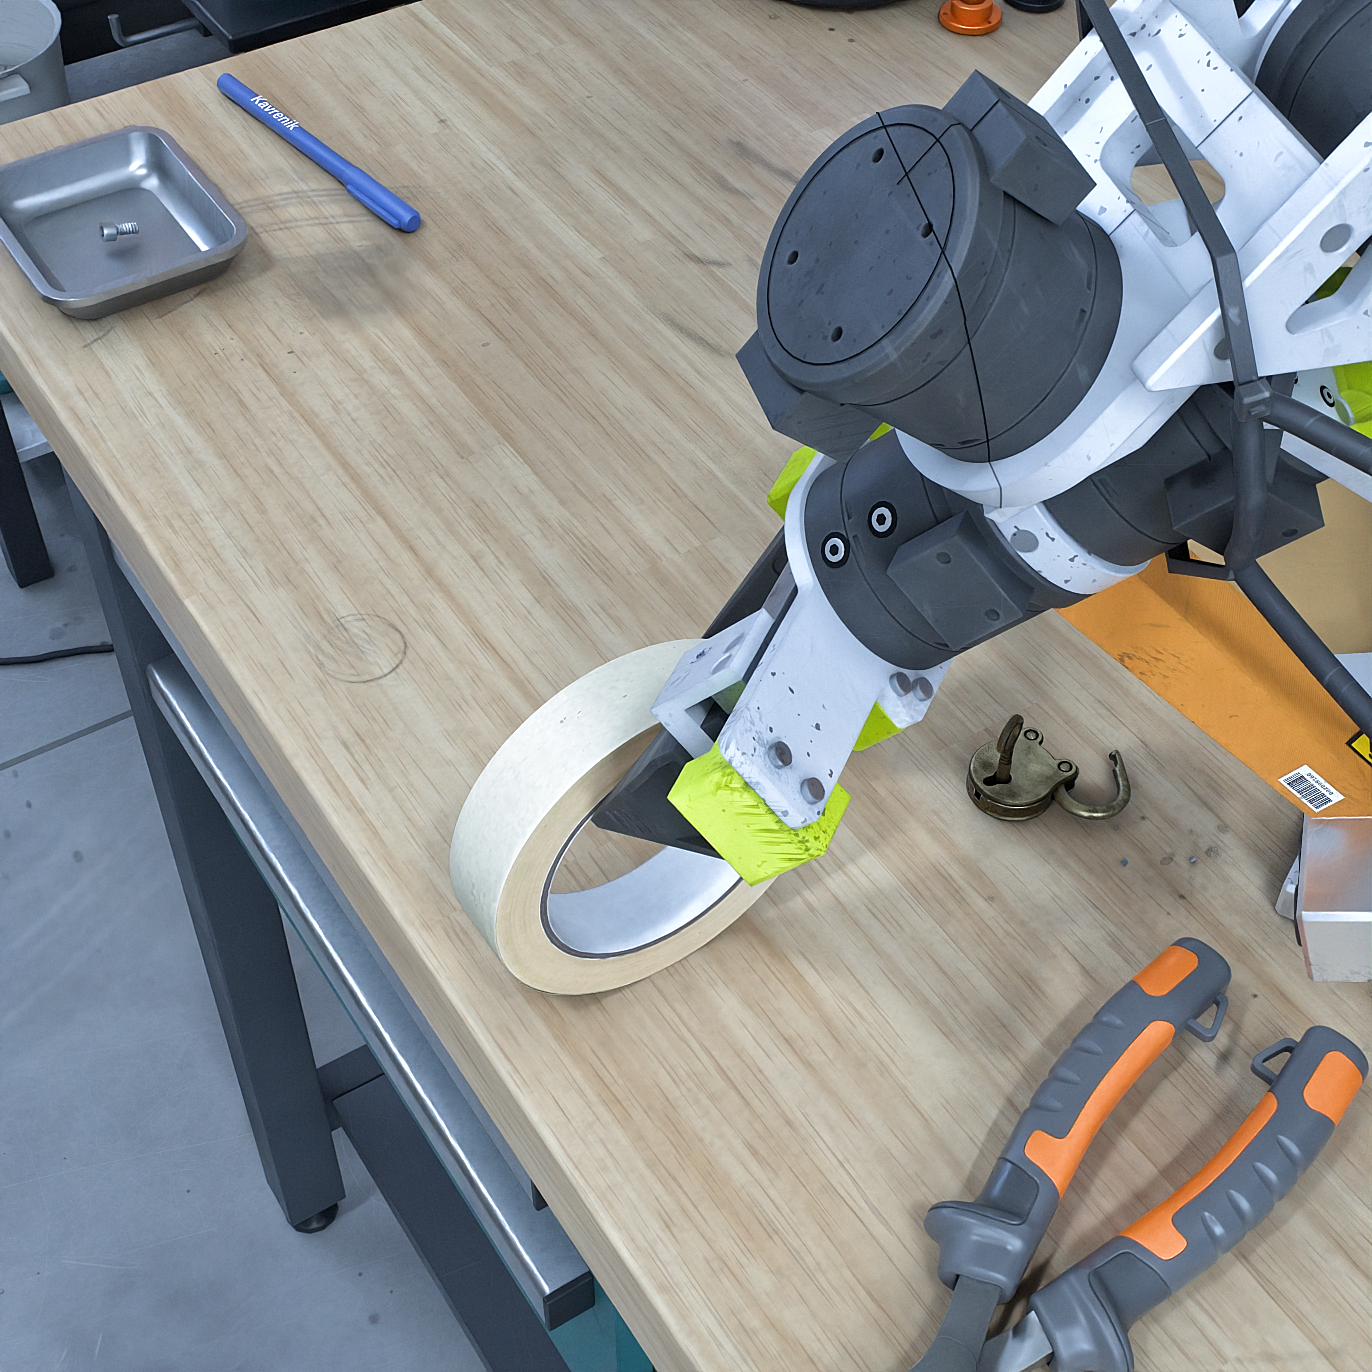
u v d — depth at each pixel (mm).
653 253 851
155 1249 1519
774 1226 545
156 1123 1592
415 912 616
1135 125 403
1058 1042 586
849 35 975
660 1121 567
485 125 919
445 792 649
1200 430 405
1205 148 383
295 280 837
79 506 1014
